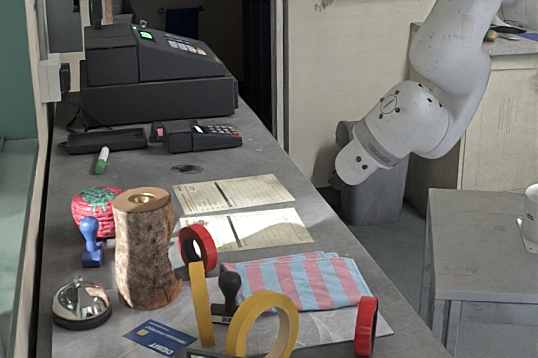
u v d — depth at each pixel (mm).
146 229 1004
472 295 1055
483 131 3241
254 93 5293
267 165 1601
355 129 1004
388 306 1055
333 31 3513
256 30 5048
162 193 1050
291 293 1078
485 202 1357
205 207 1391
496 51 3068
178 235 1158
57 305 991
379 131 973
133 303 1038
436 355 938
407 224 3584
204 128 1726
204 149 1688
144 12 5503
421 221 3614
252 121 1904
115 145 1684
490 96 3189
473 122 3203
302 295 1073
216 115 1930
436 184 3502
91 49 1910
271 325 1006
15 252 1039
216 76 1908
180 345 959
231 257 1203
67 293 994
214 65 1895
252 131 1826
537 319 1055
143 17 5514
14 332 878
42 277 1136
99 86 1836
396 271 3142
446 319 1083
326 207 1389
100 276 1142
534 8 951
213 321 1006
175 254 1213
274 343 965
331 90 3614
